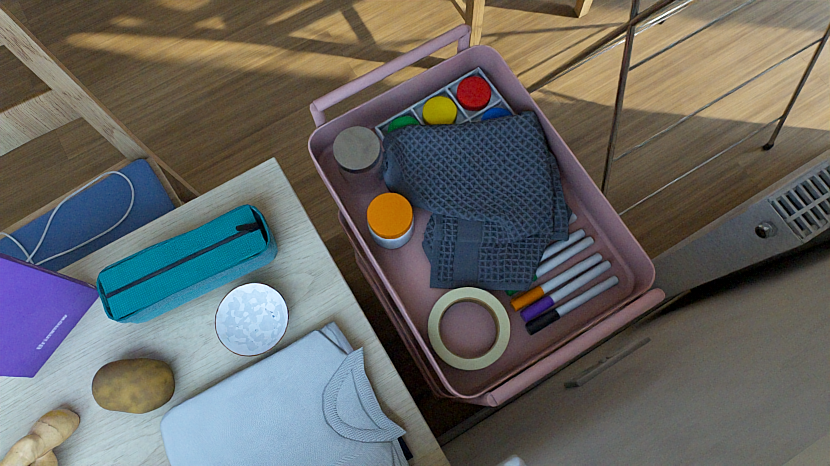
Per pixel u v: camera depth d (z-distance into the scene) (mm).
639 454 424
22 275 588
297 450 649
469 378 714
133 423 684
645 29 1534
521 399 1223
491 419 1198
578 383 916
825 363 377
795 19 1684
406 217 706
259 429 655
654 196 1528
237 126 1593
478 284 741
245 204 763
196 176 1551
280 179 772
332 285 731
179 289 664
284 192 767
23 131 904
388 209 710
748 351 517
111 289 664
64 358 706
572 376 1085
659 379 623
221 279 697
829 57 1647
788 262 861
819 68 1637
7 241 1003
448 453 1084
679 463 362
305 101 1614
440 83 820
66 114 918
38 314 643
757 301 715
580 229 756
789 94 1613
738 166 1552
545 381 1281
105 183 1034
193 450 645
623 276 750
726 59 1646
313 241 747
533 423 836
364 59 1652
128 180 1030
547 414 839
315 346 679
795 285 671
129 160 1093
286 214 758
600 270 739
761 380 421
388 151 748
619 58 1649
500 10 1697
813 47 1656
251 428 655
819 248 817
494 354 697
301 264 739
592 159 1560
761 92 1616
